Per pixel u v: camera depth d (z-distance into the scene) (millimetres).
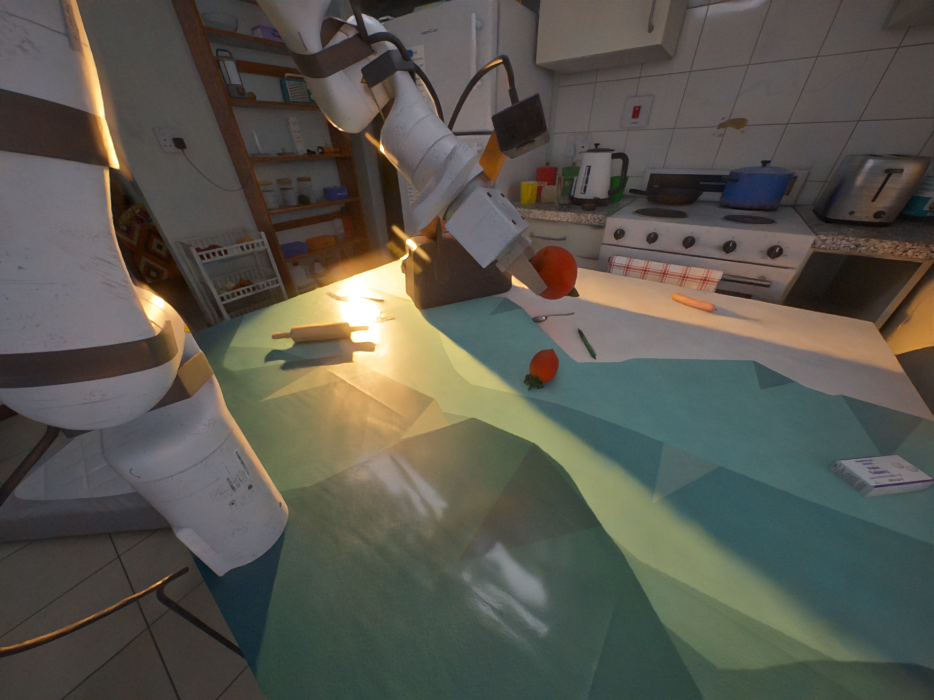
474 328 838
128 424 280
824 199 1109
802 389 607
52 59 160
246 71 2018
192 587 999
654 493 437
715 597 337
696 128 1412
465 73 1257
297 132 2286
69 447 1299
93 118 181
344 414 580
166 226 1946
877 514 406
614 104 1537
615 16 1171
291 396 626
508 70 293
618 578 354
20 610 959
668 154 1507
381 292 1059
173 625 920
